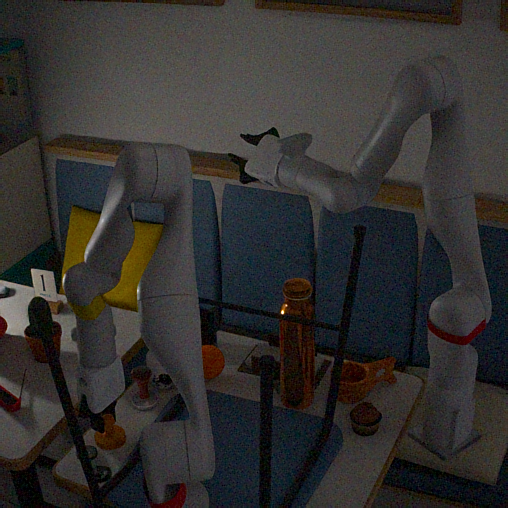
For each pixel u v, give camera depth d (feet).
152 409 5.859
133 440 5.561
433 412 5.266
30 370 6.292
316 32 6.987
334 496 5.046
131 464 5.199
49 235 9.179
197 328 4.040
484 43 6.427
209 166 7.733
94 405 5.217
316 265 7.781
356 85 7.053
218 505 4.950
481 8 6.310
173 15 7.470
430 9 6.439
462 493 6.400
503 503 6.276
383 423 5.657
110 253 4.562
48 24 8.079
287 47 7.159
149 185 4.067
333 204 5.340
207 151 7.971
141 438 3.901
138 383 5.796
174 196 4.178
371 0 6.609
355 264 4.995
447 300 4.896
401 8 6.536
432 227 4.845
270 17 7.096
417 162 7.132
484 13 6.317
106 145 8.323
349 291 5.064
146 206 8.265
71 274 4.807
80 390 5.218
